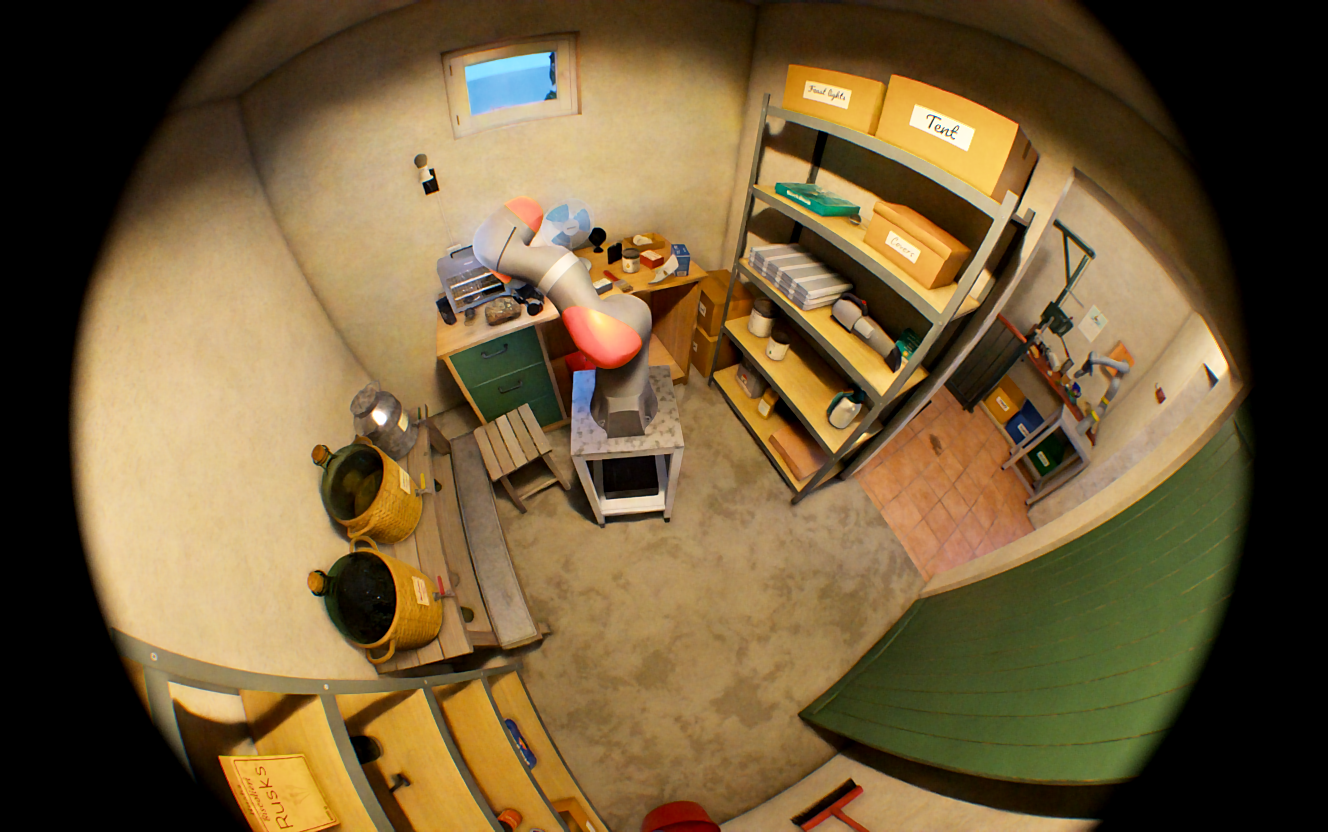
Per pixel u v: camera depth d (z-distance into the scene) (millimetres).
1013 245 635
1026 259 613
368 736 411
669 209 1786
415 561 986
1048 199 431
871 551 1694
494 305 1298
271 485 596
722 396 2303
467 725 748
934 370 1160
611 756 1053
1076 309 1391
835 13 583
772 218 1670
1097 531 469
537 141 1156
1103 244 869
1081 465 1259
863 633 1416
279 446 685
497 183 1231
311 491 813
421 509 1094
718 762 1047
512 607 1210
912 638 1123
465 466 1573
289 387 801
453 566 1283
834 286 1304
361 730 415
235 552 350
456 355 1299
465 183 1148
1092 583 360
